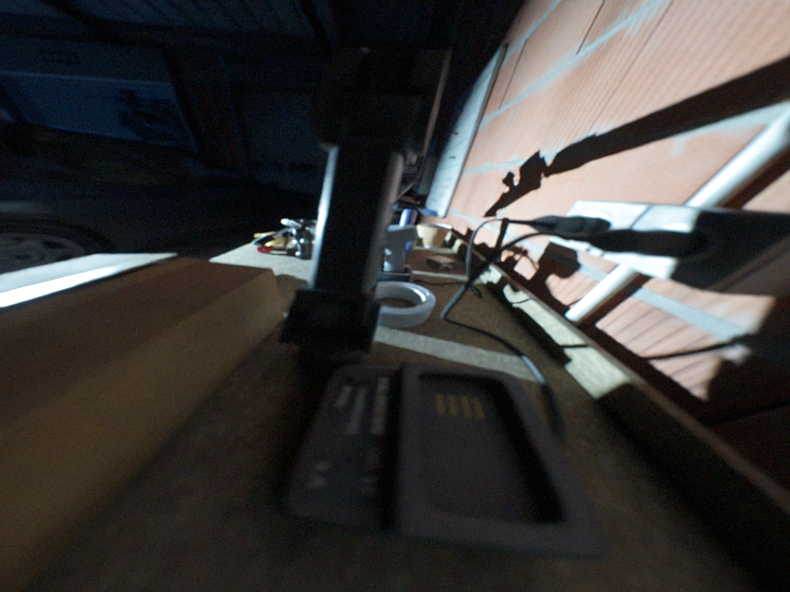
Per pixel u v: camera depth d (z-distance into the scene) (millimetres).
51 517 105
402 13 3206
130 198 1651
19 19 3677
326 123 173
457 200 941
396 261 414
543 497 122
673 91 238
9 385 101
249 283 219
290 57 4243
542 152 438
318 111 162
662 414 169
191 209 2063
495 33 832
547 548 97
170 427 162
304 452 137
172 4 3286
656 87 255
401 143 159
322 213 181
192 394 177
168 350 147
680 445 157
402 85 185
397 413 163
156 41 4113
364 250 182
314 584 109
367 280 189
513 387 177
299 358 246
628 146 277
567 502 112
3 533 91
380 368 204
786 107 166
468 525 102
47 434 98
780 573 115
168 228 1972
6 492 90
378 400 173
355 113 159
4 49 3988
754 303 165
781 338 152
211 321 180
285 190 3193
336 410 164
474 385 192
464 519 105
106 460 124
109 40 3937
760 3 187
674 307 209
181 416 170
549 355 275
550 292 360
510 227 505
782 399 151
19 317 139
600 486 153
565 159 376
